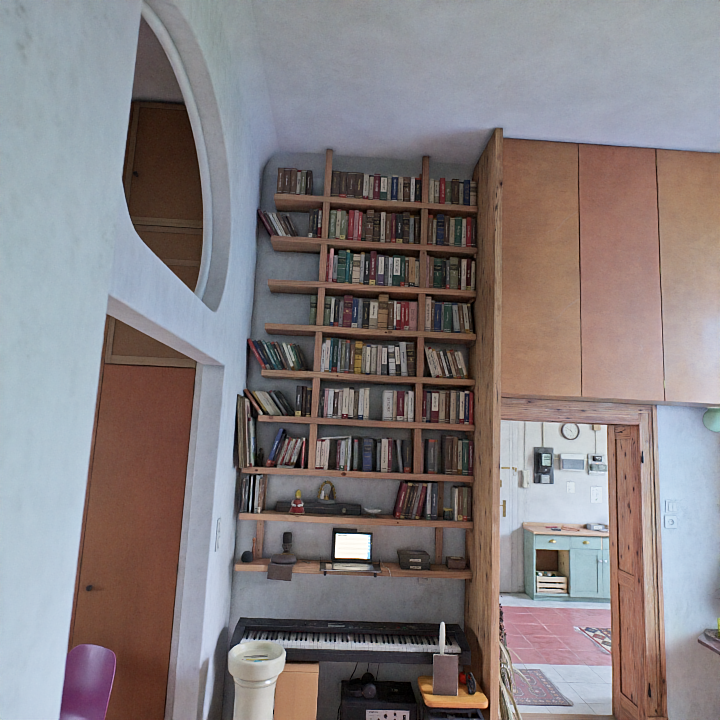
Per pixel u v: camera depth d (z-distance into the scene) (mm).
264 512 3282
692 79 2748
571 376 3150
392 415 3369
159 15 1840
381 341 3611
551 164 3336
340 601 3363
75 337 805
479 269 3454
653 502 3530
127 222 1439
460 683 2896
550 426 6955
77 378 818
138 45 2687
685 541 3524
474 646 3121
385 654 2894
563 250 3259
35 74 669
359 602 3368
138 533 2791
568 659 4653
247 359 3486
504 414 3563
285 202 3558
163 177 3072
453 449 3354
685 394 3170
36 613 737
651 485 3539
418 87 2911
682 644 3430
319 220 3523
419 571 3220
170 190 3063
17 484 676
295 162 3717
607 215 3307
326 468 3313
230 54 2547
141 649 2713
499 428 2985
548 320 3192
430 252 3552
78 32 768
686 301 3253
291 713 2736
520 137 3344
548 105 3014
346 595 3370
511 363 3143
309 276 3650
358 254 3649
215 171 2650
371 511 3278
